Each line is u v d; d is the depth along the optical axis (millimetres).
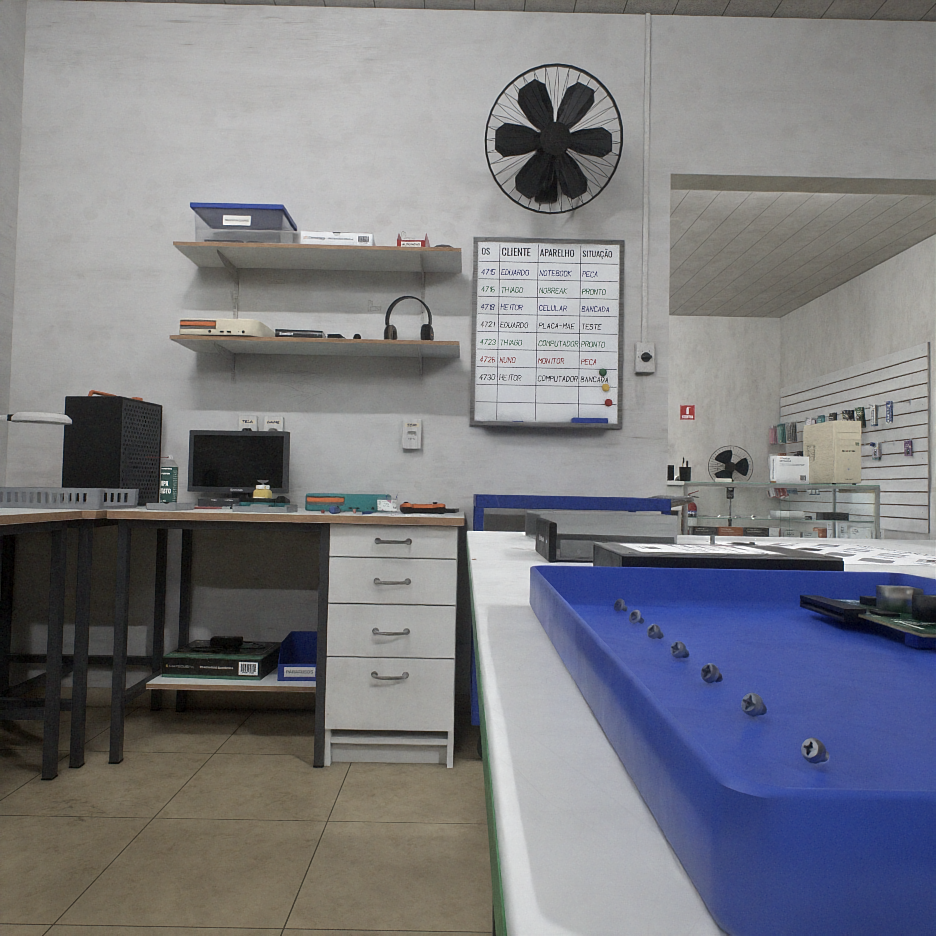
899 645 302
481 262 2808
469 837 1765
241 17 2851
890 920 98
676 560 463
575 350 2798
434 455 2793
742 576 396
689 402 7634
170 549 2773
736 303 7138
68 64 2840
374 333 2809
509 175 2835
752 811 100
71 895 1483
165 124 2834
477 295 2803
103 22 2847
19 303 2804
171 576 2769
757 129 2848
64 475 2502
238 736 2442
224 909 1445
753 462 7615
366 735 2226
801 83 2856
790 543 981
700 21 2862
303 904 1468
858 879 98
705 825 108
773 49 2860
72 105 2834
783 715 202
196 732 2472
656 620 349
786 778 157
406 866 1624
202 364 2800
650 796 139
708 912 111
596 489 2792
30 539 2771
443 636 2198
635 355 2791
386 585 2203
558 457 2795
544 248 2812
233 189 2826
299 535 2778
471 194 2831
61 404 2791
